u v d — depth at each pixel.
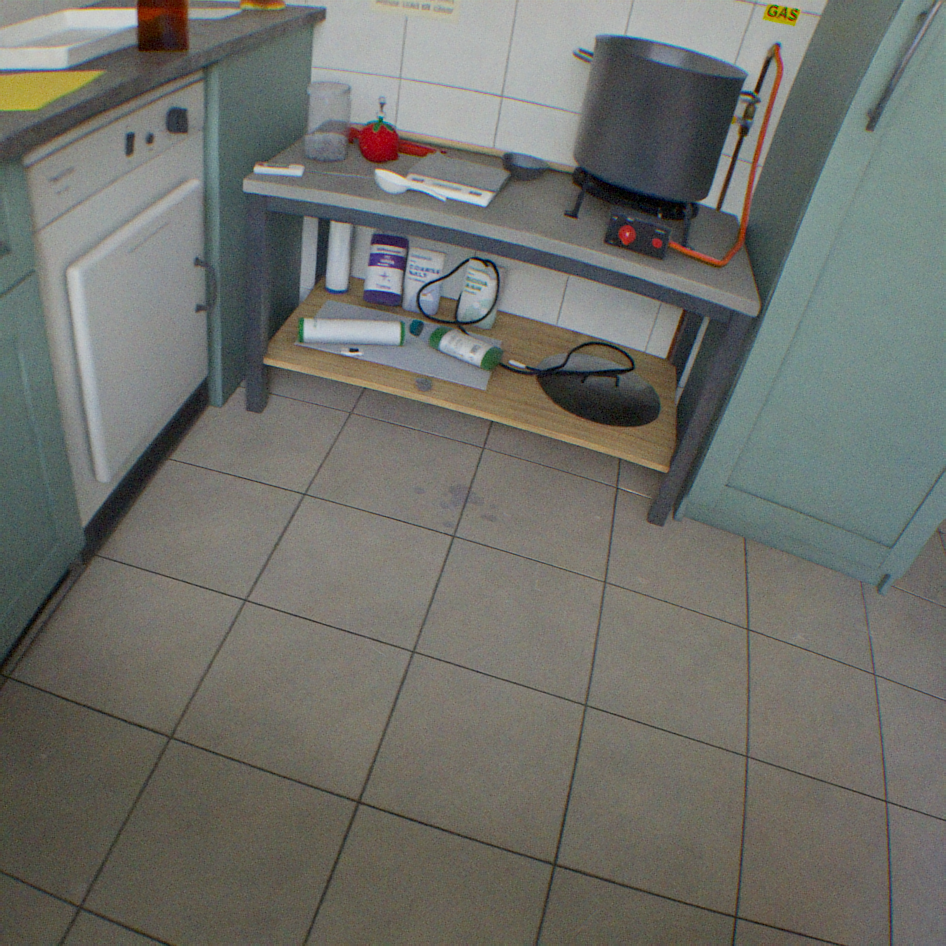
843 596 1.667
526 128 1.666
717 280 1.337
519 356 1.901
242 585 1.607
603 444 1.694
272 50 1.485
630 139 1.284
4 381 1.113
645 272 1.345
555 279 1.944
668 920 1.195
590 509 1.793
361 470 1.838
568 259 1.404
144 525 1.703
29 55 1.084
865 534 1.573
